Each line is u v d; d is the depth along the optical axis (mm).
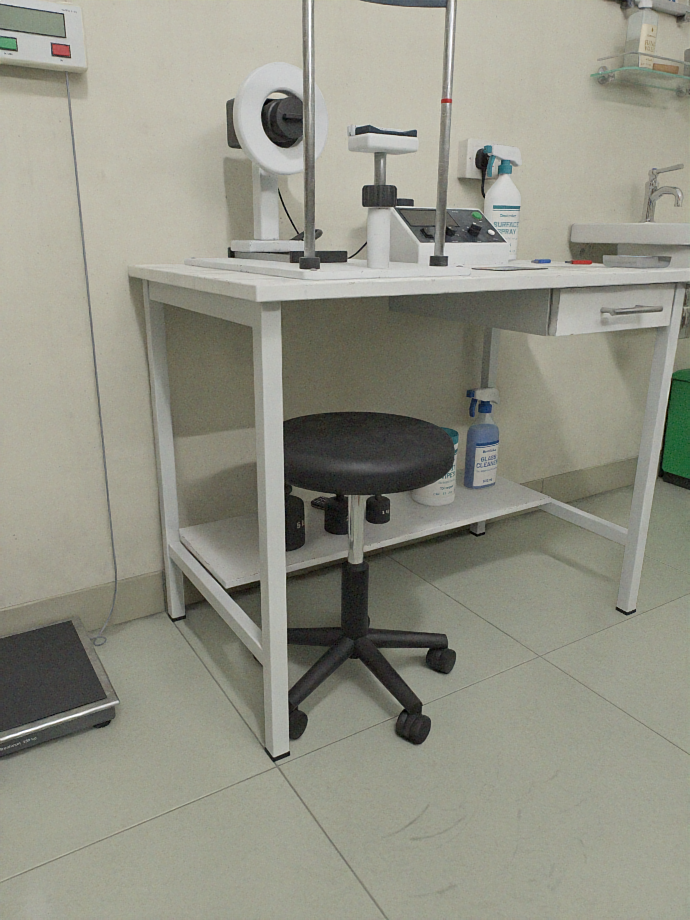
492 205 1641
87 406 1383
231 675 1359
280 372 953
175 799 1062
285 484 1423
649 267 1352
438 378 1839
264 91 1193
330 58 1453
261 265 1094
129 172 1309
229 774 1112
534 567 1808
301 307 1572
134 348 1401
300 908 893
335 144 1510
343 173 1538
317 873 942
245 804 1054
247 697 1295
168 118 1319
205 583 1317
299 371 1614
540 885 927
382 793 1076
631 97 1933
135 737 1191
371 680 1347
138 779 1100
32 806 1047
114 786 1086
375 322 1688
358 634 1279
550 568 1803
